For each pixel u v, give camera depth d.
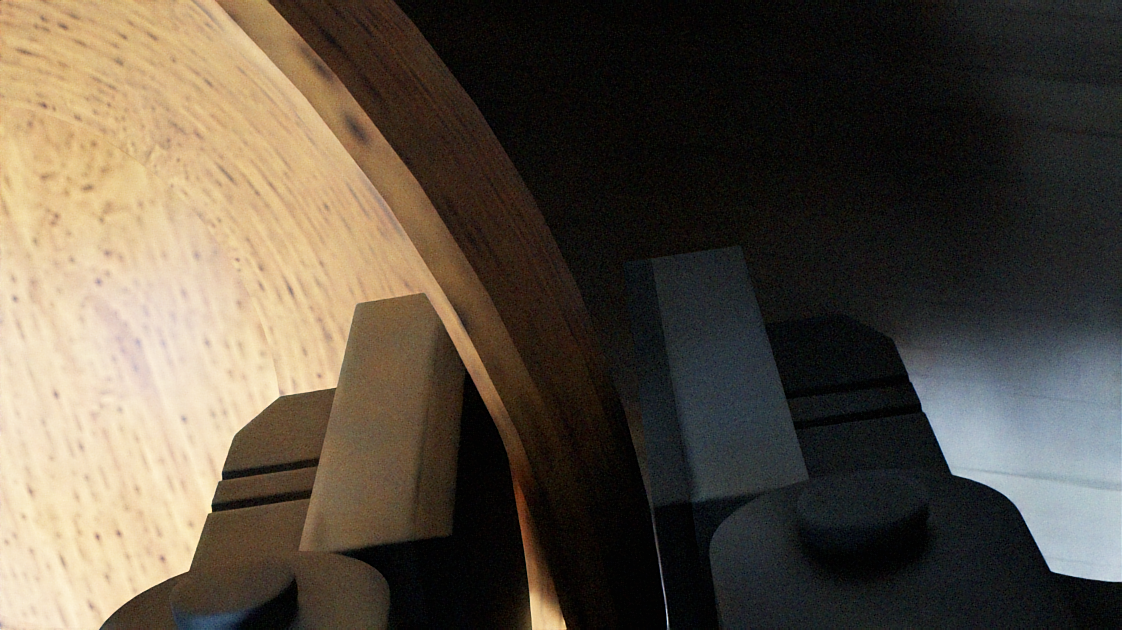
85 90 0.145
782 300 0.143
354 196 0.132
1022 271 0.135
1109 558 0.143
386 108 0.092
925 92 0.132
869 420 0.102
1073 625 0.071
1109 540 0.142
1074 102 0.129
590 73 0.141
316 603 0.085
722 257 0.115
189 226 0.149
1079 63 0.127
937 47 0.130
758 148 0.139
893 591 0.076
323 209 0.137
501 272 0.095
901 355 0.142
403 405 0.105
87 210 0.152
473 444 0.107
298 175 0.137
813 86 0.135
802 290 0.142
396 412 0.104
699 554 0.089
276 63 0.090
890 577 0.077
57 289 0.156
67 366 0.159
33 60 0.145
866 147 0.136
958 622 0.073
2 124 0.151
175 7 0.131
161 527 0.163
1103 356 0.136
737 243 0.142
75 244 0.154
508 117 0.144
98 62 0.142
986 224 0.135
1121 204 0.131
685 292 0.111
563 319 0.100
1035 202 0.133
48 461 0.164
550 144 0.144
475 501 0.103
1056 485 0.142
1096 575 0.144
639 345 0.106
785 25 0.134
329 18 0.093
